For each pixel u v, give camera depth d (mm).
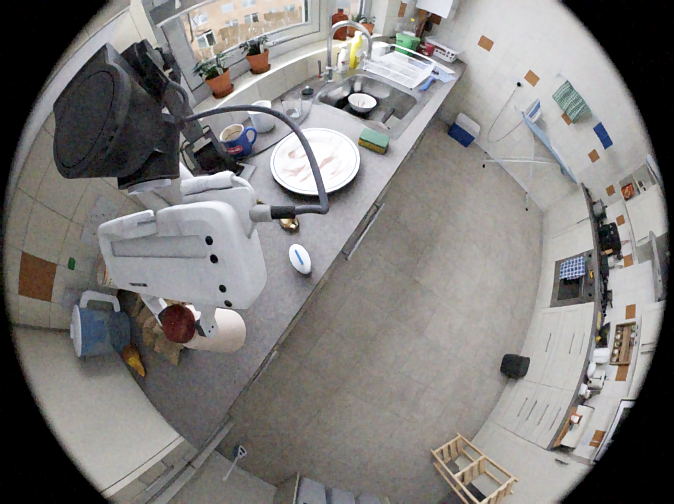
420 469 909
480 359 1226
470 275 1421
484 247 1498
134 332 375
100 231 85
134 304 400
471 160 1789
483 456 580
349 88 776
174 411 322
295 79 640
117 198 300
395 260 1424
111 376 242
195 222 96
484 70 1010
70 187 123
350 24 372
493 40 621
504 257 1486
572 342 613
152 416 276
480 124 1628
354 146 530
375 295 1351
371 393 1159
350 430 1065
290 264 466
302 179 509
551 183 1337
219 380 376
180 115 93
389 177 546
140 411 249
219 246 101
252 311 432
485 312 1339
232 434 976
